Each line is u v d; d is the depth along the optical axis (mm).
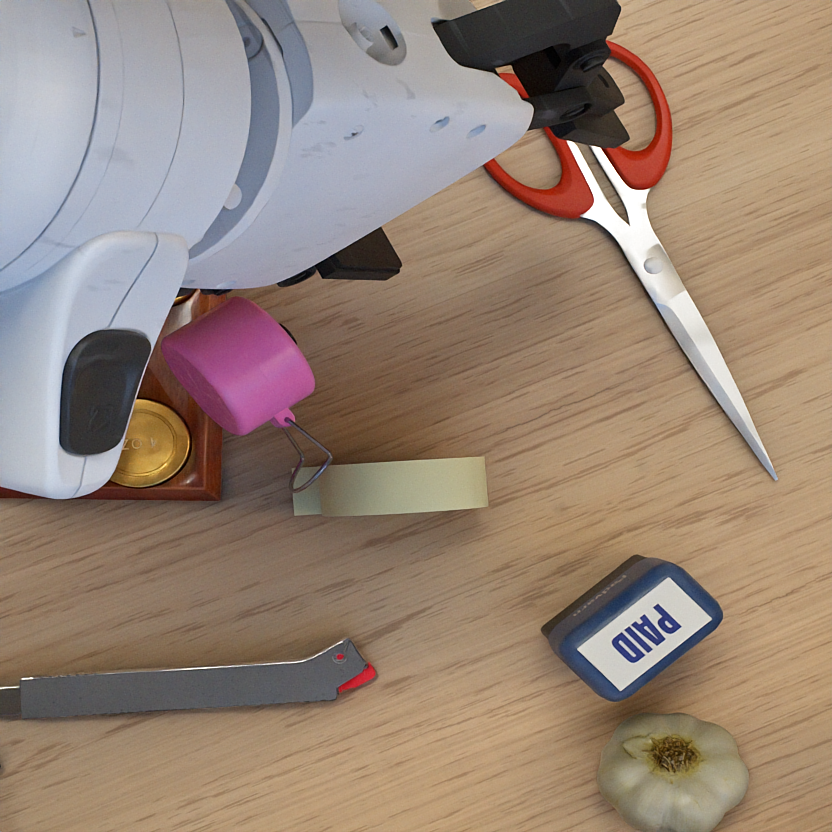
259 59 349
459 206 600
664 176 602
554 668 594
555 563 595
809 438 600
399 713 592
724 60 605
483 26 399
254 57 350
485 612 594
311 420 595
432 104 380
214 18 322
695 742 568
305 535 594
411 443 596
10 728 588
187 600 592
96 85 288
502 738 592
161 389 580
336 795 590
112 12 294
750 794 594
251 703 578
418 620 593
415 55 379
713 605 528
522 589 595
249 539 593
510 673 593
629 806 556
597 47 422
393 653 593
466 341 598
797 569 598
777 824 594
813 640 597
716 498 598
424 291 598
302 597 593
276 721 591
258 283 456
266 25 354
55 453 332
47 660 589
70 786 588
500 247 600
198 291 582
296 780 590
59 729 588
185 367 549
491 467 596
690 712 595
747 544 598
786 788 594
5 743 588
